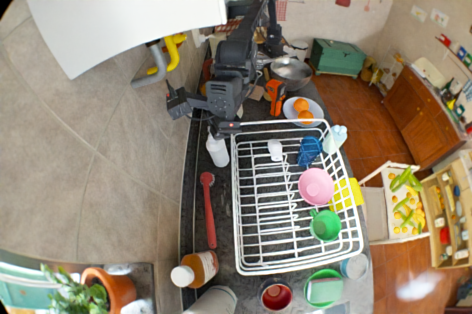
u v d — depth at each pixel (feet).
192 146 1.796
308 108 2.177
